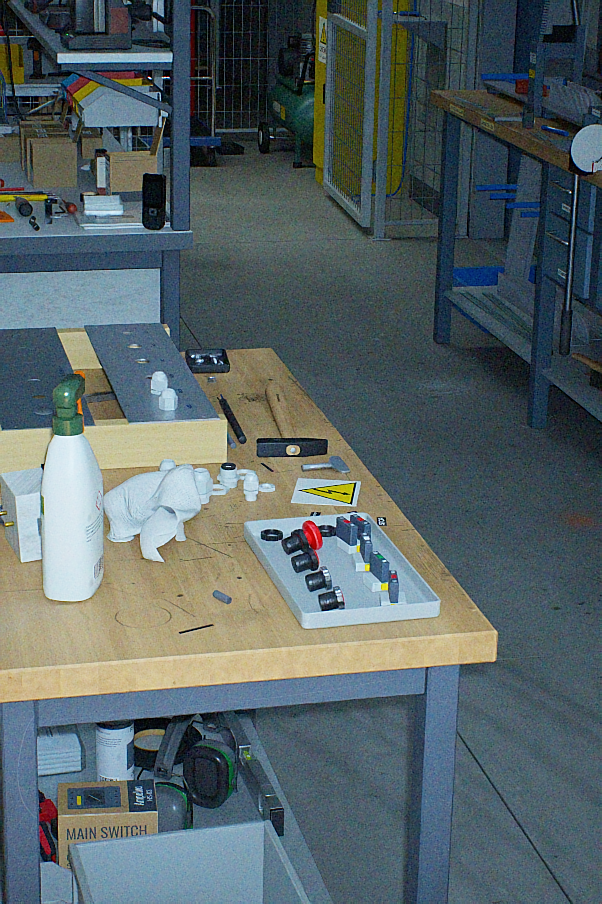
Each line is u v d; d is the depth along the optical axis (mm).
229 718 3291
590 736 3834
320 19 9308
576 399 5440
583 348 5937
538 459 5498
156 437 2654
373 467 5398
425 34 8567
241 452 2736
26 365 2903
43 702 2079
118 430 2638
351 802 3555
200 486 2516
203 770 3080
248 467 2674
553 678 4091
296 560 2284
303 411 2932
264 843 2724
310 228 8527
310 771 3667
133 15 4243
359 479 2636
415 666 2140
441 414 5895
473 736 3823
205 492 2518
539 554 4783
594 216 5210
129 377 2849
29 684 2035
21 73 7140
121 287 4267
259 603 2212
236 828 2707
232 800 3116
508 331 6116
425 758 2214
